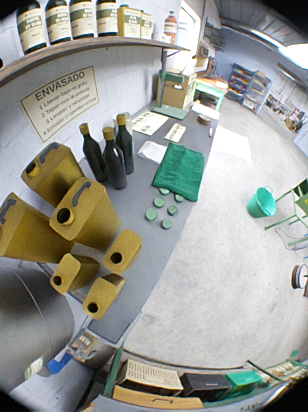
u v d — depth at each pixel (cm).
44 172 26.9
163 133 78.9
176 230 53.1
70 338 31.5
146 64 63.0
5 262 38.4
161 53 64.2
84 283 37.7
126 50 41.4
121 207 56.5
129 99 76.7
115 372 38.5
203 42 102.6
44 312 25.9
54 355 18.4
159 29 38.7
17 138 29.4
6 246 18.6
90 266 37.2
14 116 23.4
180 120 87.6
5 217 21.4
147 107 95.7
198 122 88.9
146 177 63.3
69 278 28.3
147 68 67.2
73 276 28.6
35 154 40.8
